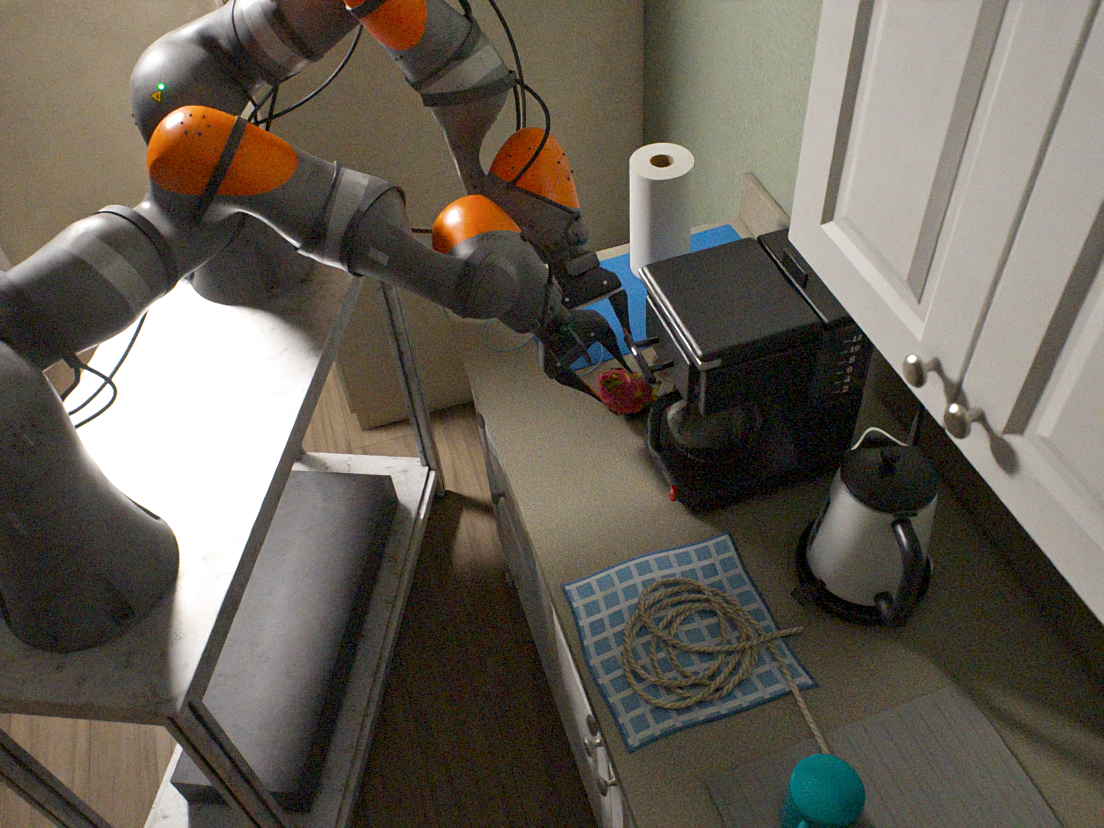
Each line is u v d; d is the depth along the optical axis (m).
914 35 0.744
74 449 1.146
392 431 2.803
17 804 2.115
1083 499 0.711
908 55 0.757
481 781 2.092
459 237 1.307
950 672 1.238
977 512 1.381
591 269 1.523
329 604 2.126
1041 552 1.262
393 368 2.678
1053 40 0.610
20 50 2.628
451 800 2.068
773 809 1.128
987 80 0.689
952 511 1.407
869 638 1.277
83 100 2.771
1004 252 0.710
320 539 2.247
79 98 2.763
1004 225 0.701
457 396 2.835
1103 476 0.673
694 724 1.208
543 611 1.791
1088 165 0.609
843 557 1.238
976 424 0.801
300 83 2.032
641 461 1.503
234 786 1.408
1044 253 0.669
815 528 1.292
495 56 1.437
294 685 1.998
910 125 0.779
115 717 1.266
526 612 2.180
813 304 1.236
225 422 1.567
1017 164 0.671
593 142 2.367
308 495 2.338
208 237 1.304
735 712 1.216
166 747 2.185
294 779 1.863
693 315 1.226
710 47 1.877
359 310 2.500
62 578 1.233
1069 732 1.177
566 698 1.824
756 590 1.334
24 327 1.145
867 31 0.813
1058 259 0.657
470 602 2.398
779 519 1.414
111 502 1.270
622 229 2.590
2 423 1.047
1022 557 1.306
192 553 1.393
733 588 1.338
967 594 1.313
